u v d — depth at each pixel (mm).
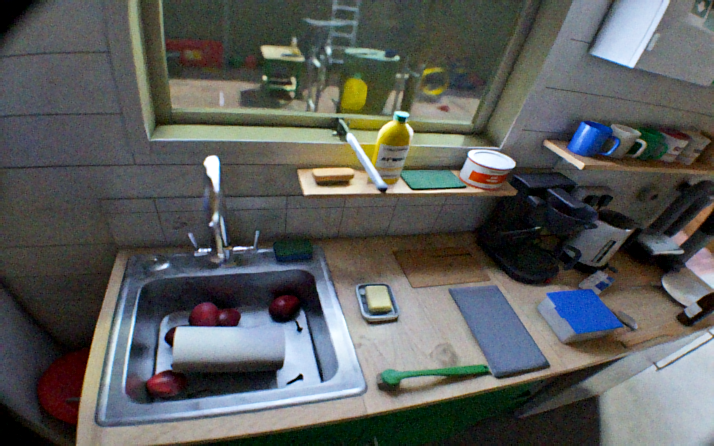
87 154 724
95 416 574
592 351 891
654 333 967
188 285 920
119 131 708
